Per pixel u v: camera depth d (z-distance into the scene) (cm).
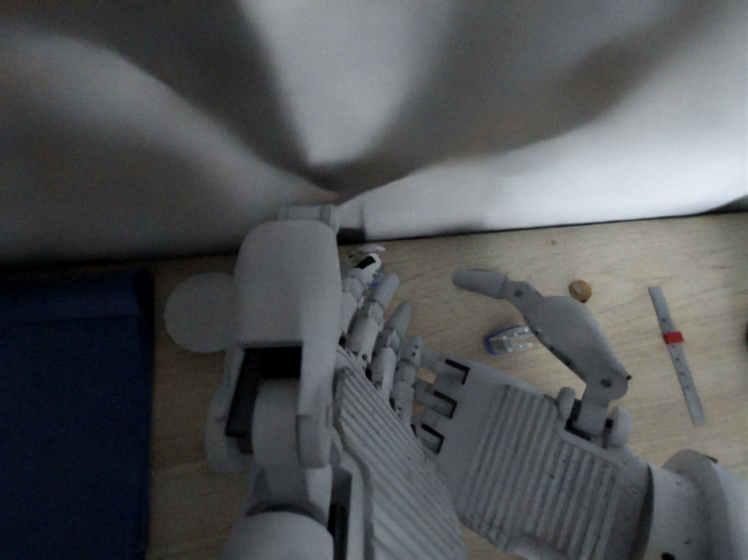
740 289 36.4
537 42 12.7
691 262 36.3
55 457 23.3
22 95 11.9
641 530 11.6
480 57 13.0
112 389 24.9
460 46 12.4
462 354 30.1
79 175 16.6
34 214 19.4
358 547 5.8
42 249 24.0
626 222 36.5
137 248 26.1
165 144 15.3
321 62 12.2
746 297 36.2
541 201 28.2
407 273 31.3
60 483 23.0
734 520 9.7
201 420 25.9
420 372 29.2
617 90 16.0
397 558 6.3
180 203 20.5
